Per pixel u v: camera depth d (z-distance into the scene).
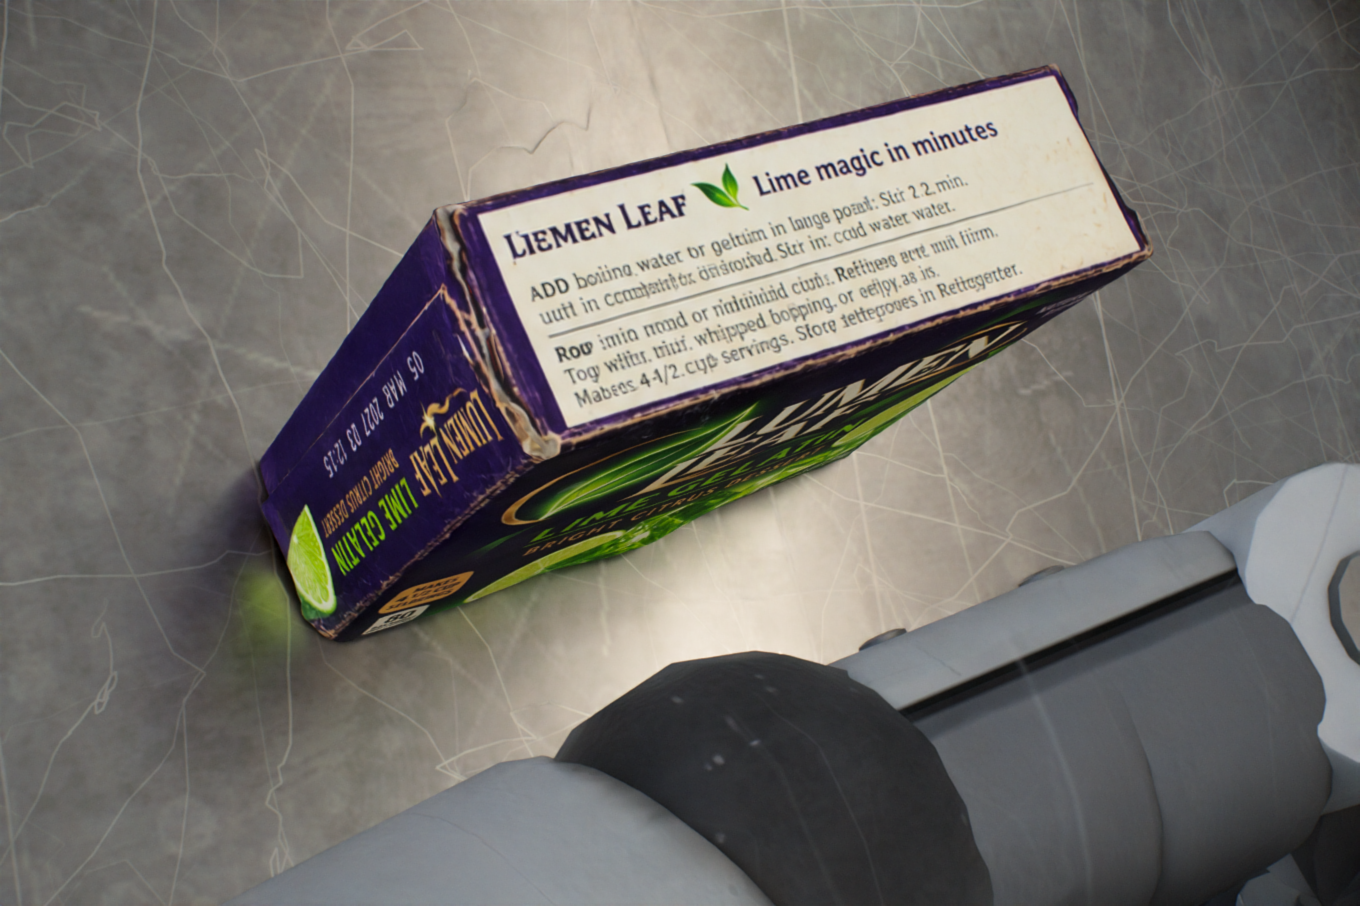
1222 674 0.084
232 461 0.266
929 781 0.076
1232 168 0.363
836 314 0.223
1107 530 0.323
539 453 0.203
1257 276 0.356
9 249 0.263
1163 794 0.082
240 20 0.289
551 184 0.213
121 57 0.279
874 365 0.232
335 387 0.238
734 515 0.296
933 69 0.341
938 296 0.230
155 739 0.250
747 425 0.230
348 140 0.290
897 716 0.078
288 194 0.283
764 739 0.075
